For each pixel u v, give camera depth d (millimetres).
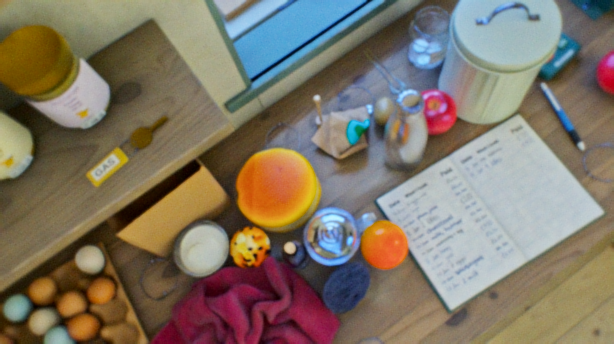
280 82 934
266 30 916
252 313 786
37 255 538
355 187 898
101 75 608
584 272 1642
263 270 860
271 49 901
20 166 559
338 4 917
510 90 801
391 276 837
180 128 569
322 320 806
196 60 745
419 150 808
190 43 709
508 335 1604
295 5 928
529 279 810
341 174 909
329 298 767
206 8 676
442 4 1009
